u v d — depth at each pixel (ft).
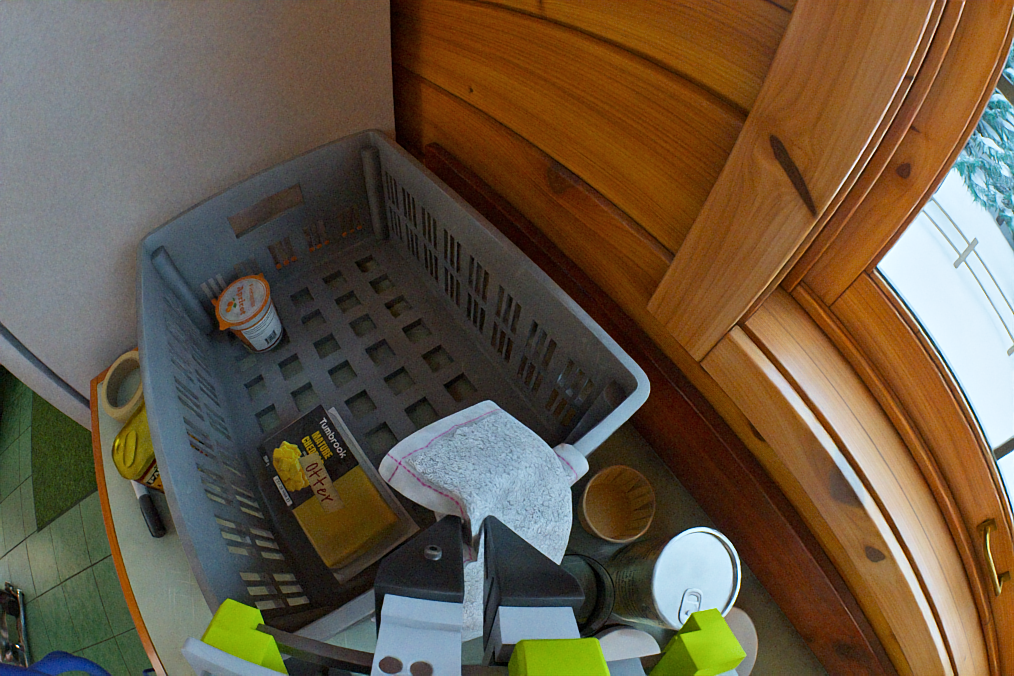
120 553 0.788
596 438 0.695
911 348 0.619
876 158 0.499
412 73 1.524
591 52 0.774
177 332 0.960
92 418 1.029
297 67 1.072
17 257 0.606
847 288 0.762
